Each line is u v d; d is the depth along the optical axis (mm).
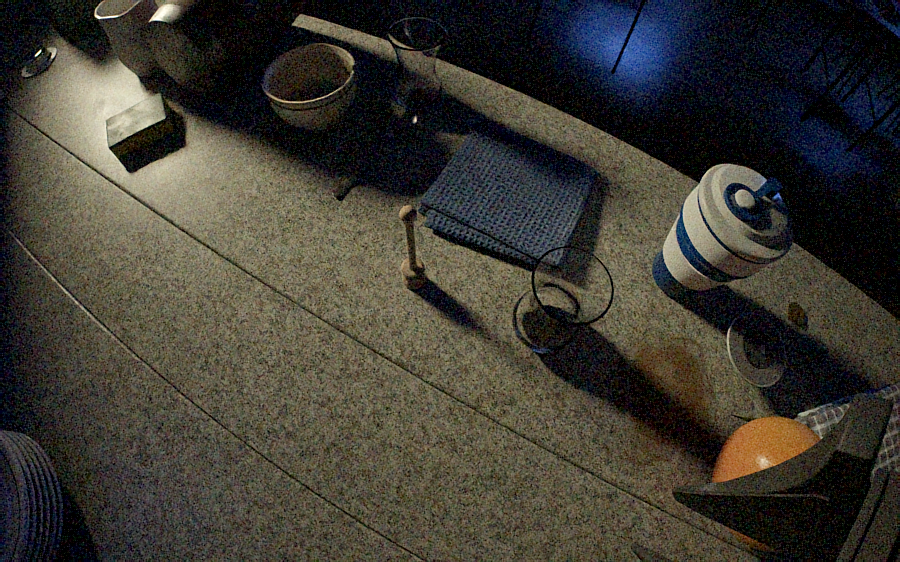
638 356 360
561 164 424
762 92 1883
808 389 354
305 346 351
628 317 374
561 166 424
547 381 350
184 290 364
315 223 396
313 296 368
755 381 334
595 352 361
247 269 375
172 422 320
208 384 334
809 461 101
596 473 323
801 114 1854
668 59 1900
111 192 403
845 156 1768
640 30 1983
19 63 502
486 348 358
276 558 287
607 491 317
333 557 291
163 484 301
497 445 329
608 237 405
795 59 2077
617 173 437
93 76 478
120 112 419
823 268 410
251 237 387
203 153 425
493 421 336
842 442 78
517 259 385
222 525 293
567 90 1739
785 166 1680
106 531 280
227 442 318
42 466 270
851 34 2411
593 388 349
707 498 150
